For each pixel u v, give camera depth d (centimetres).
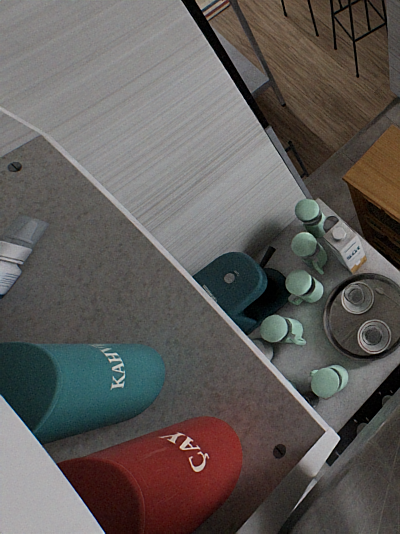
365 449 17.1
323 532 15.5
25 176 40.4
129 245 38.1
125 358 30.4
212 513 29.0
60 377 24.5
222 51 51.9
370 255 97.4
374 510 14.8
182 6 44.9
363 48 234.5
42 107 42.0
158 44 45.6
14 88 39.6
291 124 217.6
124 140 50.1
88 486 20.6
